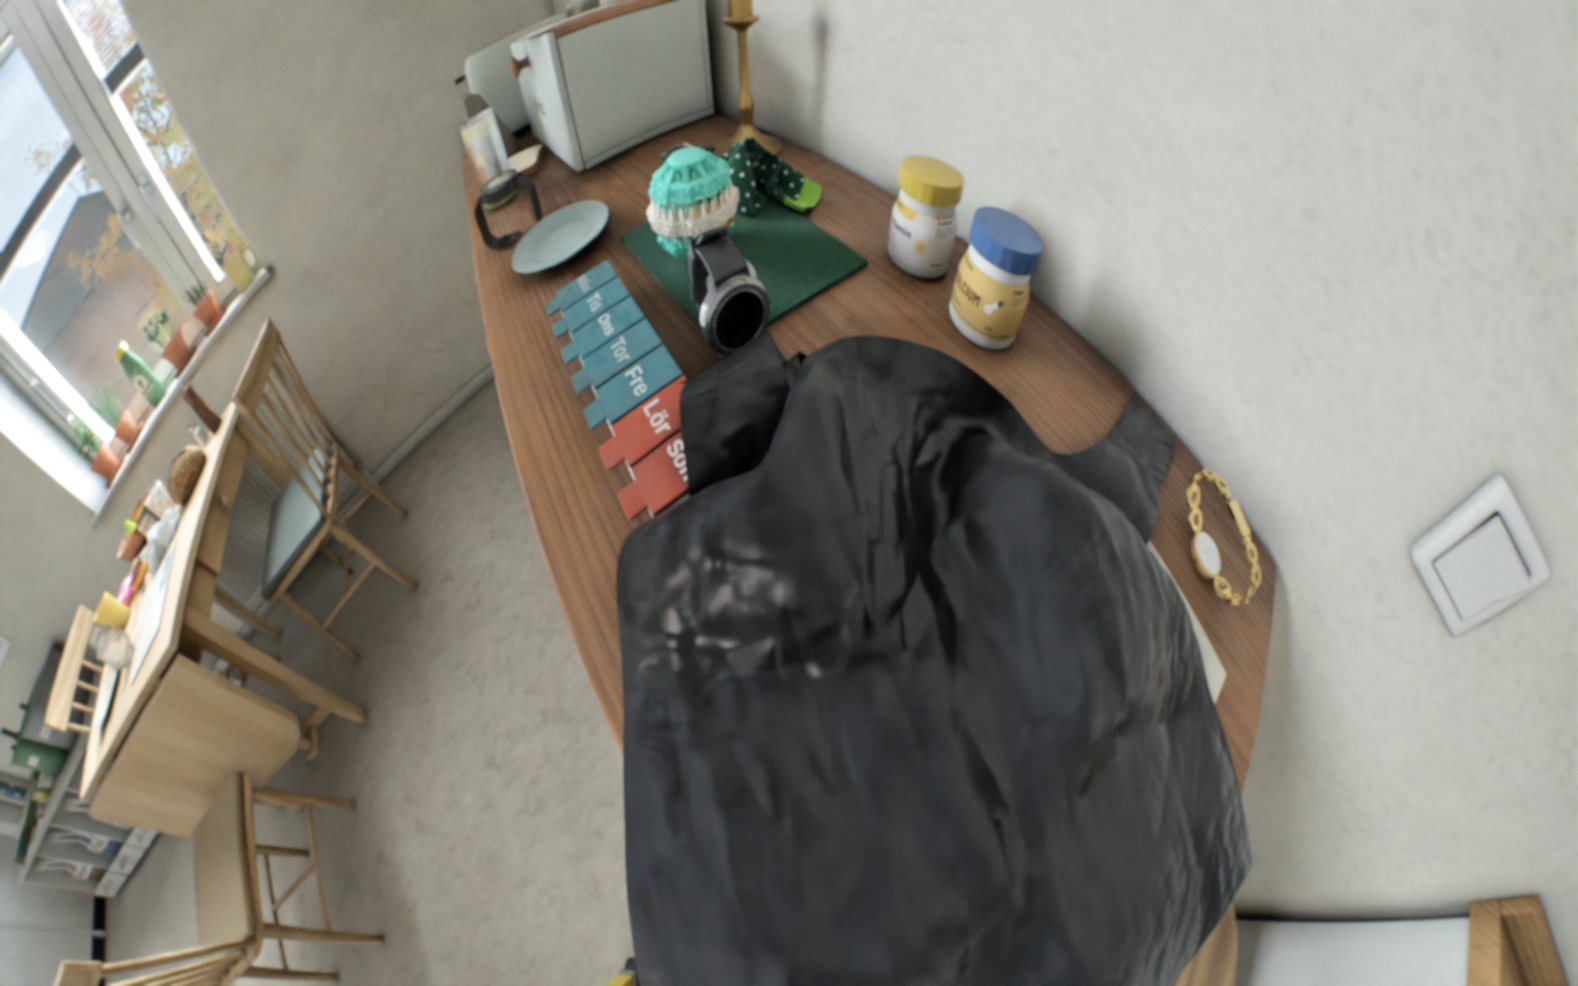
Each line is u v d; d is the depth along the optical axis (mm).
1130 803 134
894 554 184
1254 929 215
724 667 176
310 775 708
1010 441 231
